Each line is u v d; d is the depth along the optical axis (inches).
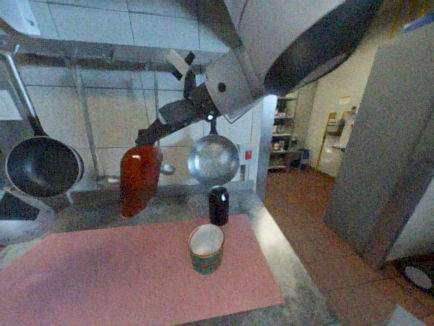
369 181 44.30
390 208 38.61
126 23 15.12
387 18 70.32
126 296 9.70
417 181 33.40
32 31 14.11
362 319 32.65
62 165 15.93
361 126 45.92
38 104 16.32
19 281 10.58
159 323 8.46
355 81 86.48
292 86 4.71
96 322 8.48
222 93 7.07
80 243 13.83
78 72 12.99
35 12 13.81
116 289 10.11
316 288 10.29
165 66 16.97
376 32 75.01
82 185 20.32
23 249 13.20
